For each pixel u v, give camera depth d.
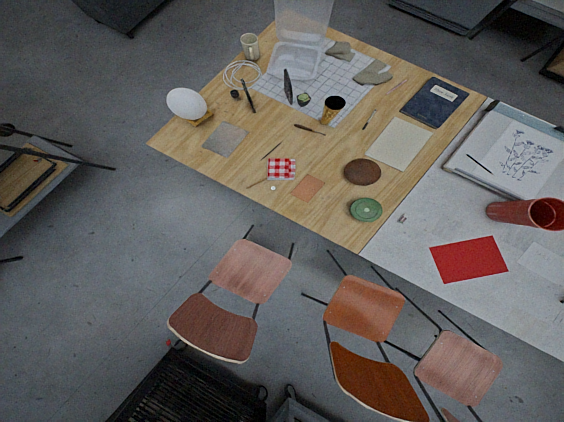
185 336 0.688
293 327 1.421
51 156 1.149
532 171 0.781
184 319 0.744
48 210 1.545
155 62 1.722
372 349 1.399
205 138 0.850
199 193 1.559
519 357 1.388
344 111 0.864
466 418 1.338
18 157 1.321
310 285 1.460
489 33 1.749
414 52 1.725
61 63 1.724
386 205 0.806
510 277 0.766
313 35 0.917
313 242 1.503
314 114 0.862
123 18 1.599
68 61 1.726
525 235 0.788
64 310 1.443
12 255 1.499
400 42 1.740
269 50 0.908
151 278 1.472
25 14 1.795
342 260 1.484
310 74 0.889
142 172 1.585
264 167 0.831
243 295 1.036
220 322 0.810
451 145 0.841
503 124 0.809
